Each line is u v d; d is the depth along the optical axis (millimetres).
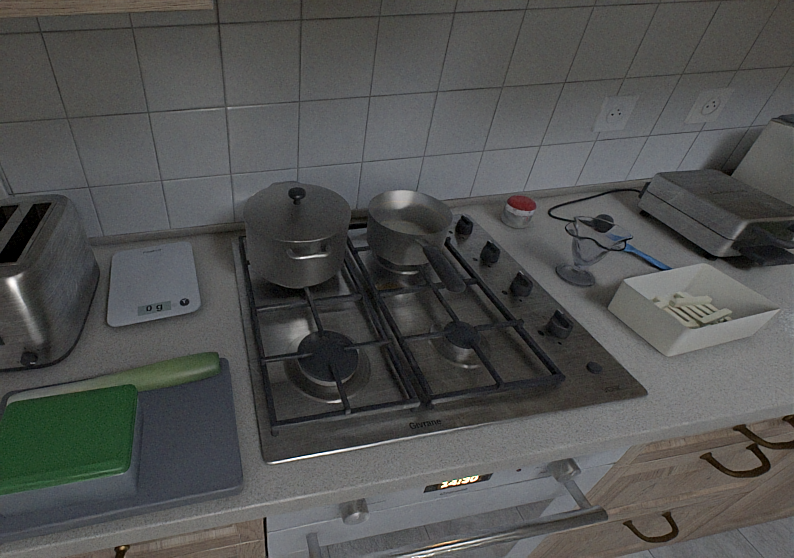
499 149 994
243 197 954
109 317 754
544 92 927
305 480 540
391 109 890
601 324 744
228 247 946
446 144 962
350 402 622
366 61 823
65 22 703
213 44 760
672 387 640
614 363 670
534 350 672
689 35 905
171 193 918
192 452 550
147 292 805
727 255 859
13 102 760
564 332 704
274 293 814
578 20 846
